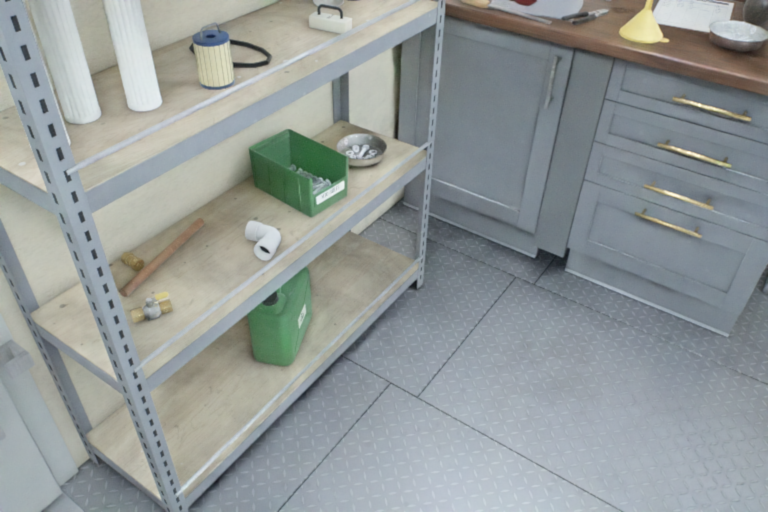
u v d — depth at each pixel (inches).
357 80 85.04
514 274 94.62
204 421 69.31
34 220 53.79
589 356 82.68
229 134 48.46
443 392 77.84
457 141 91.85
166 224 66.42
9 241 52.38
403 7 61.02
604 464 70.69
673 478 69.53
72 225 39.93
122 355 47.84
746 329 86.88
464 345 83.73
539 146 84.26
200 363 75.48
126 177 42.07
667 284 83.99
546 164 85.06
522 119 84.00
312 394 77.24
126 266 61.49
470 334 85.25
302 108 77.69
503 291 91.85
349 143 78.40
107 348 47.91
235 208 69.02
